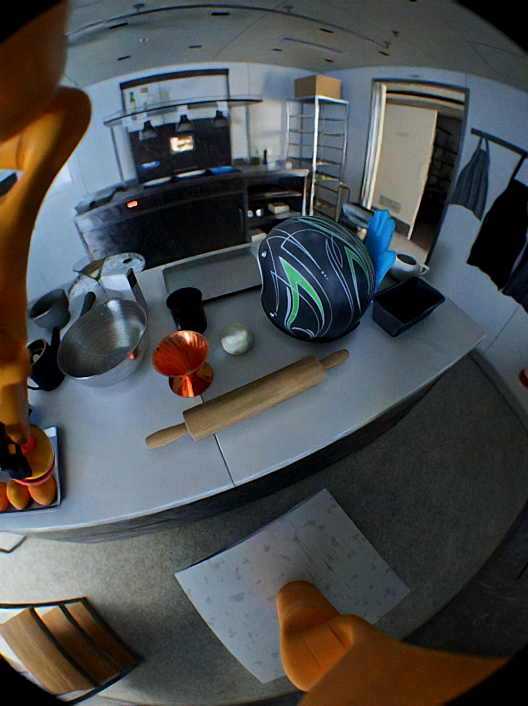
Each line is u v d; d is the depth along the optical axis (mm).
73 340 500
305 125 2033
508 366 1220
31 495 316
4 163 64
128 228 1765
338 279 419
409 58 601
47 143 72
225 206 2020
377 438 1235
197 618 641
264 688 325
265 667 201
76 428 436
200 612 304
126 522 516
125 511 335
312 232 424
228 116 1723
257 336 599
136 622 571
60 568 677
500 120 484
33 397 480
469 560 650
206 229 2119
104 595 642
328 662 87
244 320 638
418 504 957
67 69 457
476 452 1076
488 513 800
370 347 568
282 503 1046
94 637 399
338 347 571
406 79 861
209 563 386
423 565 724
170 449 419
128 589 700
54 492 327
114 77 966
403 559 776
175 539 917
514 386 1181
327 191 2565
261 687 332
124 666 304
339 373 522
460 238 1333
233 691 304
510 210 816
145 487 369
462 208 1198
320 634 128
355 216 869
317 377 465
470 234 1234
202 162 2027
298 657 101
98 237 1685
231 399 422
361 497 1032
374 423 725
